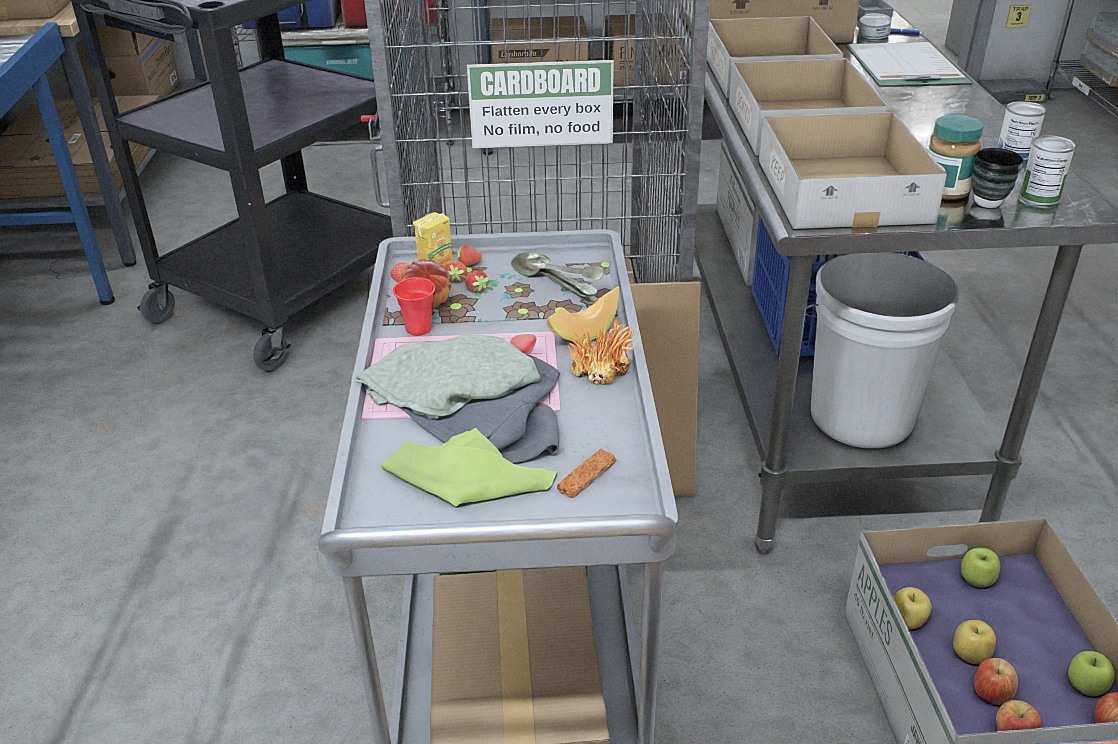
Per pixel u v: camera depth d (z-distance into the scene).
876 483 2.644
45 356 3.198
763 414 2.465
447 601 1.851
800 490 2.627
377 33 2.043
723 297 2.913
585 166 4.307
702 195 4.058
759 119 2.143
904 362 2.195
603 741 1.611
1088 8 4.754
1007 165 1.960
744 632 2.251
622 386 1.614
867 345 2.178
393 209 2.261
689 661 2.189
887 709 2.055
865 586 2.136
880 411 2.278
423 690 1.934
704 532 2.508
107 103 2.941
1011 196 2.007
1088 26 4.802
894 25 2.925
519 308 1.808
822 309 2.247
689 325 2.435
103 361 3.169
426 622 2.070
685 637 2.242
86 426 2.901
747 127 2.253
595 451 1.484
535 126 2.178
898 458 2.323
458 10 4.621
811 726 2.052
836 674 2.155
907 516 2.542
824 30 2.777
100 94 2.938
